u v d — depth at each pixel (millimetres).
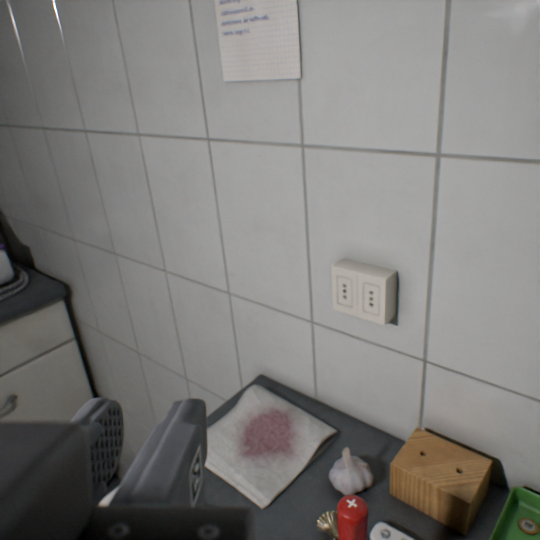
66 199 1249
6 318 1294
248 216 820
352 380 805
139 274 1145
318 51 617
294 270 796
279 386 928
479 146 532
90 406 172
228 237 876
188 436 149
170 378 1246
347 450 676
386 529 621
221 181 831
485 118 517
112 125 984
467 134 536
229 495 707
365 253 688
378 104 591
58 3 947
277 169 737
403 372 726
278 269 821
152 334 1218
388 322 708
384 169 619
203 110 795
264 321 900
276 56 657
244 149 767
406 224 628
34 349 1406
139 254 1109
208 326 1033
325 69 620
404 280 662
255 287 879
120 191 1060
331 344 805
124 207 1074
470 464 649
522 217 531
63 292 1406
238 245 866
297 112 674
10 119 1288
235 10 672
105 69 928
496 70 493
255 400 854
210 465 759
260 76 687
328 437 794
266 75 679
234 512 98
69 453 85
